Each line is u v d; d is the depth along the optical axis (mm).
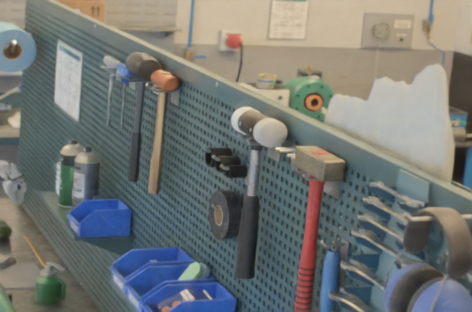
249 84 6090
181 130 2466
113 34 2948
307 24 6398
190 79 2407
